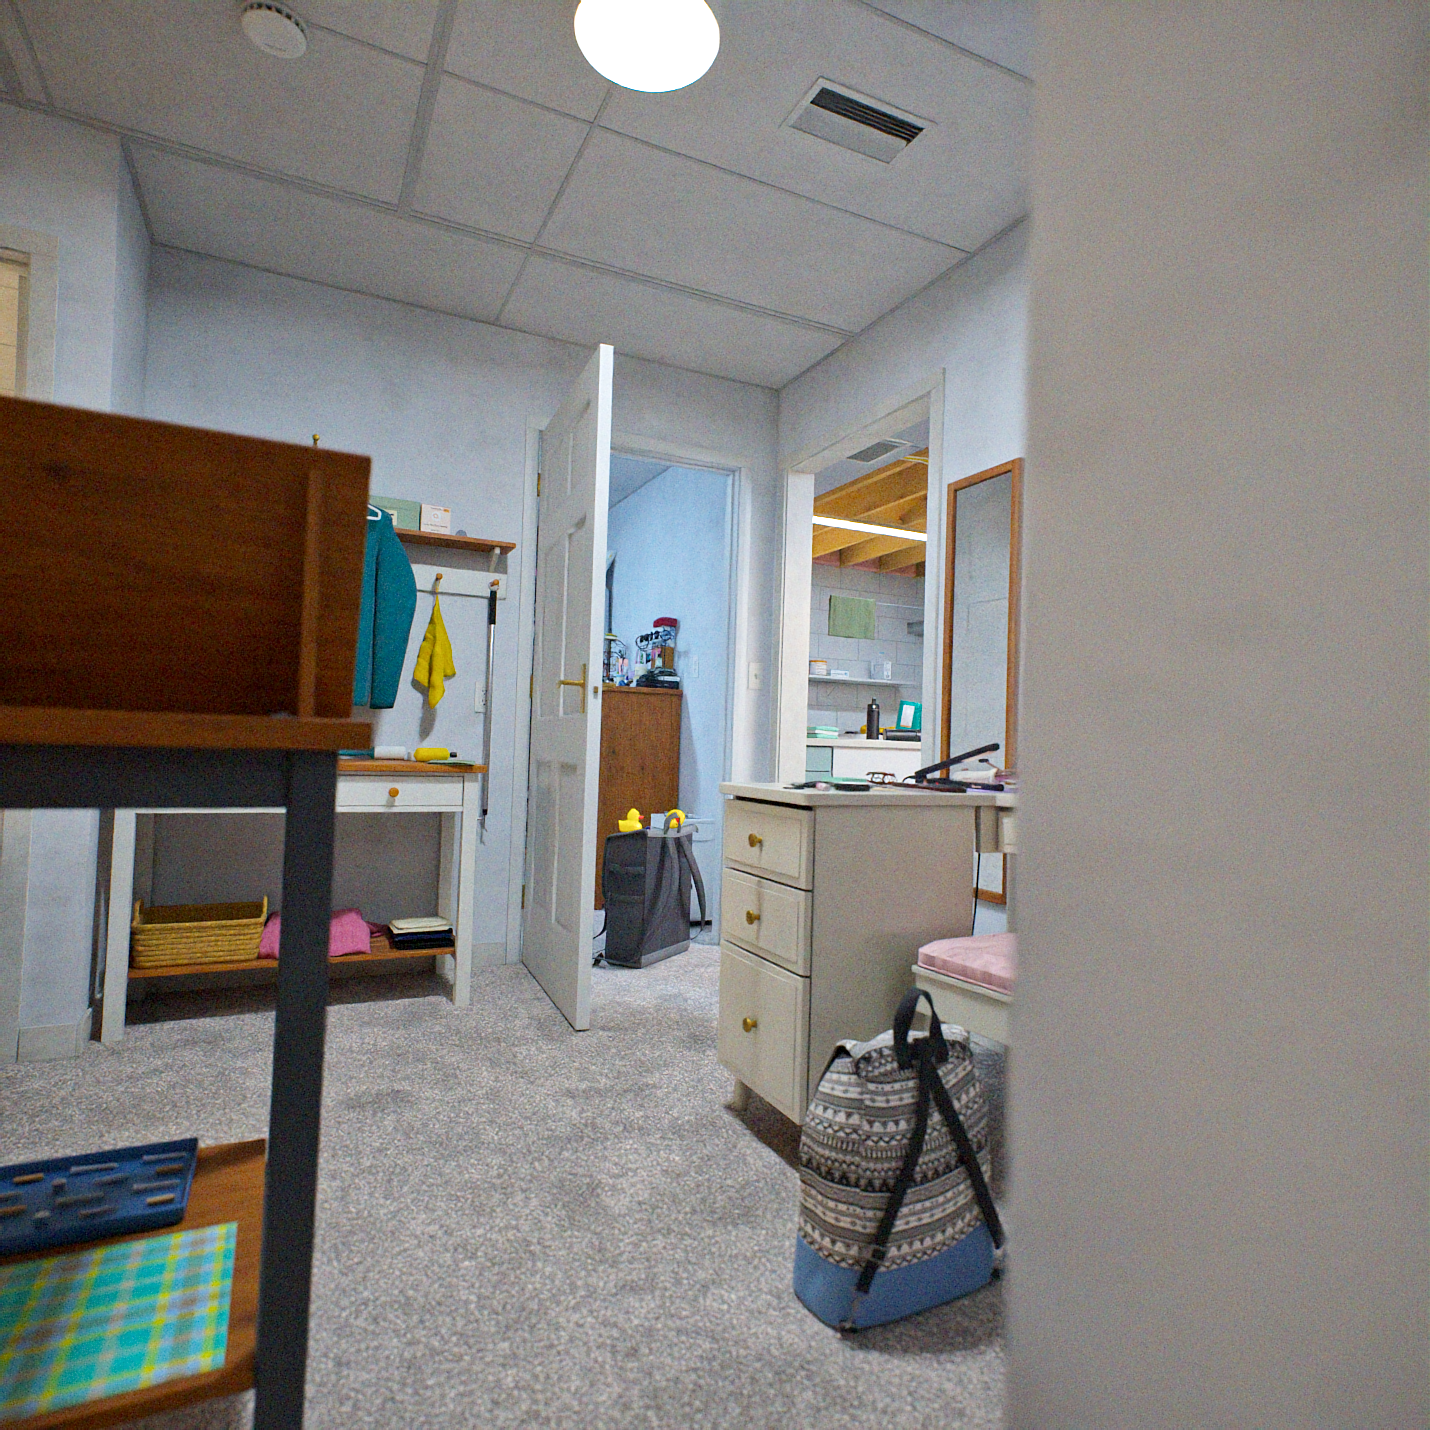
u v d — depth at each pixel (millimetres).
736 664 3787
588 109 2220
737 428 3815
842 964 1809
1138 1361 292
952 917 1932
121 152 2424
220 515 874
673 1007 2876
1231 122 280
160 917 2788
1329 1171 242
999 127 2240
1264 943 259
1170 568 291
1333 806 244
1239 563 270
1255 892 262
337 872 3119
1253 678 265
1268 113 270
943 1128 1389
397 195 2598
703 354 3563
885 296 3069
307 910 884
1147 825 295
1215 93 286
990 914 2616
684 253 2842
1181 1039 281
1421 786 226
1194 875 279
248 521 886
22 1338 903
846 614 5530
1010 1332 341
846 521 5963
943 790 1946
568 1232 1550
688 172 2445
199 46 2076
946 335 2906
